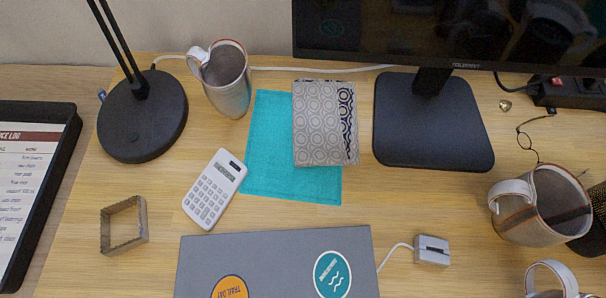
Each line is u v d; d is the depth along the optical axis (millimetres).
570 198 386
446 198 473
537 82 541
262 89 557
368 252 414
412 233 449
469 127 517
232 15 595
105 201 463
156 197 467
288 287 394
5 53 693
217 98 447
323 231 426
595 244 406
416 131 512
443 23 359
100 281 414
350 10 354
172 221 451
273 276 399
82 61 709
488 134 525
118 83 536
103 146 483
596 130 532
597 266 433
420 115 526
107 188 471
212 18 601
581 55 382
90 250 431
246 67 446
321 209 463
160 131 493
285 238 421
